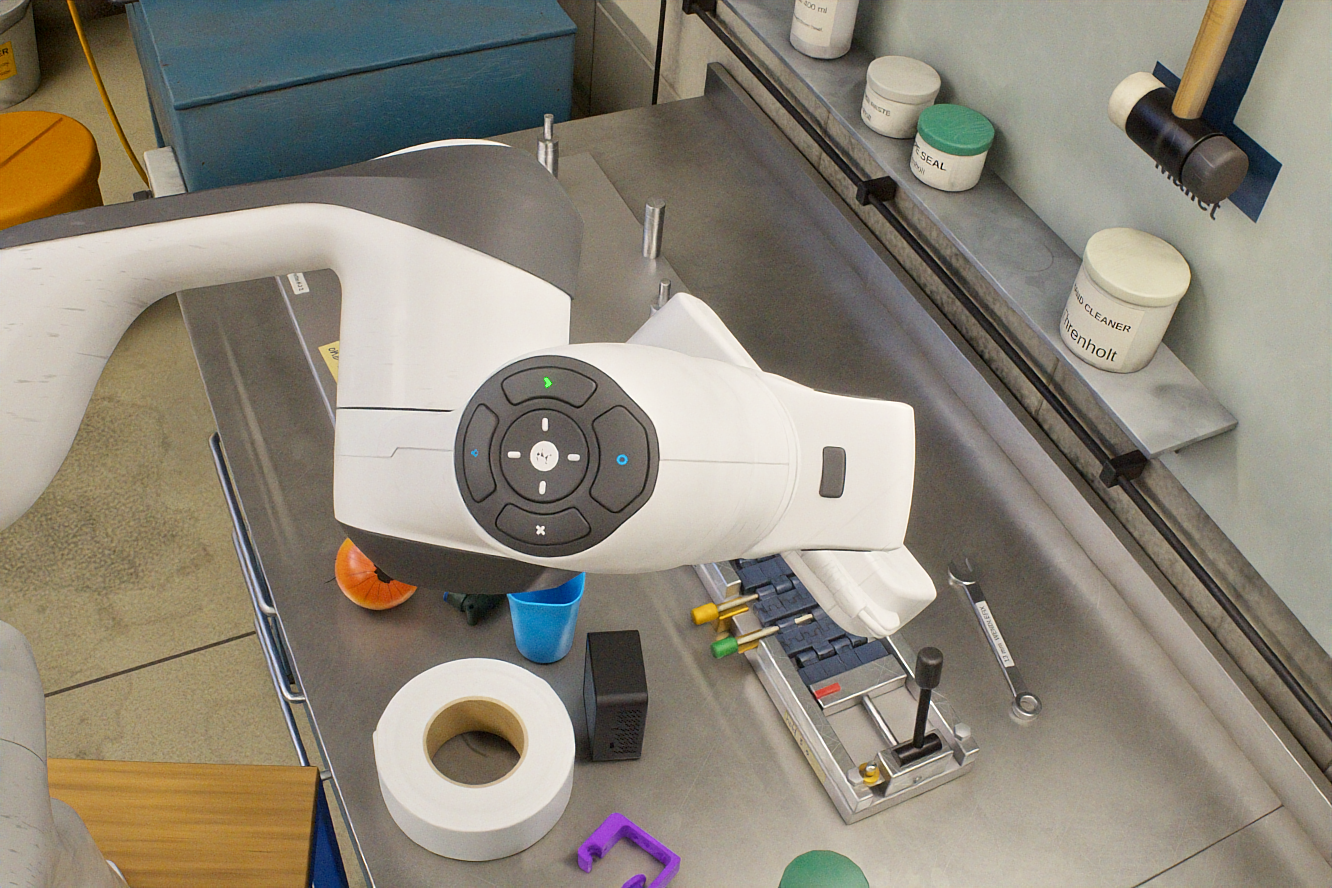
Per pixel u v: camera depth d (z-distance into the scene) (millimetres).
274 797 1238
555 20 1782
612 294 1462
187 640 2179
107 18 3511
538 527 451
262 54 1677
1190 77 930
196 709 2092
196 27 1716
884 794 1059
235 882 1176
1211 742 1142
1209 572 1157
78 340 528
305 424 1315
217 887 1170
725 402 500
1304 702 1030
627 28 2005
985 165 1261
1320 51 869
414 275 511
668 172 1649
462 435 461
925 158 1213
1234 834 1080
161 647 2165
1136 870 1052
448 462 470
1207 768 1123
